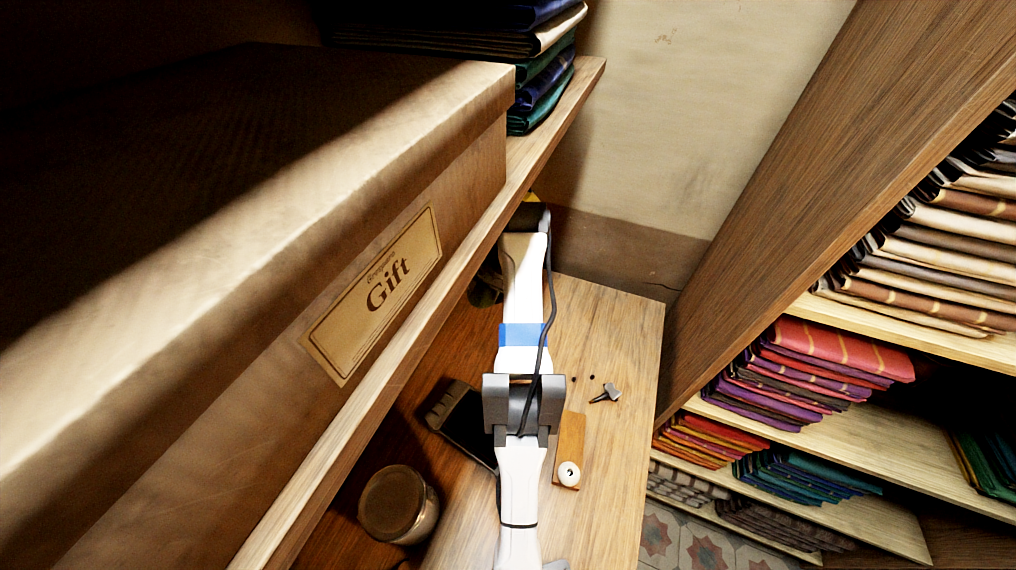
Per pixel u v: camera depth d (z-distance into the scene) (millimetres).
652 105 621
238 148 132
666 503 1246
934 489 575
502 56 283
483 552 548
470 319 878
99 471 64
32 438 56
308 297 104
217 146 134
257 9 282
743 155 617
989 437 567
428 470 635
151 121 154
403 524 462
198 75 205
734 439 755
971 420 606
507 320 377
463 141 170
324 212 101
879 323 405
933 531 784
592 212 844
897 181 291
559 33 302
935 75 275
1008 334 390
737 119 581
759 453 831
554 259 1015
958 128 251
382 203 125
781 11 466
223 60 229
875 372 472
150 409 70
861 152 343
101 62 208
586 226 882
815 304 427
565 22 317
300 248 96
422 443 669
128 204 106
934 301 374
